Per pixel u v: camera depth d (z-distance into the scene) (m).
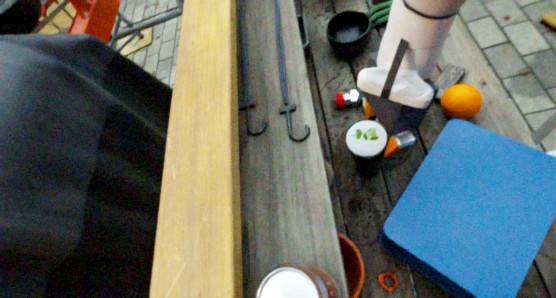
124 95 1.546
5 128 0.924
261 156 0.449
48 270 0.980
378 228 0.579
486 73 0.655
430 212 0.460
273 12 0.600
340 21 0.805
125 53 2.825
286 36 0.554
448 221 0.447
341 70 0.788
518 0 1.743
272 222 0.395
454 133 0.505
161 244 0.297
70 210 1.032
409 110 0.392
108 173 1.229
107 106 1.300
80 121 1.177
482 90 0.640
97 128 1.251
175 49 2.618
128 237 1.227
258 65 0.542
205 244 0.282
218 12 0.455
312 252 0.361
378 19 0.831
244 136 0.477
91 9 2.191
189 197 0.313
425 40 0.313
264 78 0.522
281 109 0.470
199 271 0.271
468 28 1.766
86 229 1.061
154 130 1.557
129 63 1.528
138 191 1.358
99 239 1.097
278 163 0.434
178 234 0.296
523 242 0.405
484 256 0.412
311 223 0.378
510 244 0.409
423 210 0.465
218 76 0.386
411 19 0.301
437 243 0.438
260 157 0.449
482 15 1.774
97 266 1.139
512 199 0.433
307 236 0.372
